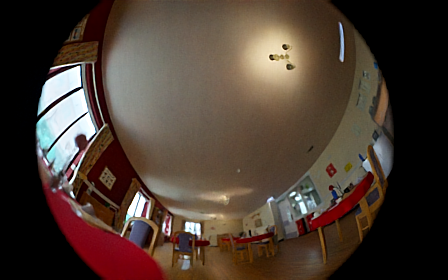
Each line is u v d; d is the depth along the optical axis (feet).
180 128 5.535
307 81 3.648
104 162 4.302
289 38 2.426
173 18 2.069
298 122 5.274
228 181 8.907
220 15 2.151
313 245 1.966
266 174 8.538
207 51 3.279
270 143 6.277
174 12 1.842
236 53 3.321
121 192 5.716
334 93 3.578
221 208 14.531
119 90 3.812
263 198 12.758
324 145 6.675
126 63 3.009
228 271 2.683
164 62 3.415
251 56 3.356
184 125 5.428
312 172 8.383
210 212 16.302
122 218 4.541
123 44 2.259
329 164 6.081
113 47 2.110
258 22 2.224
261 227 13.672
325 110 4.524
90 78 2.058
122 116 4.817
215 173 8.073
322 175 6.776
